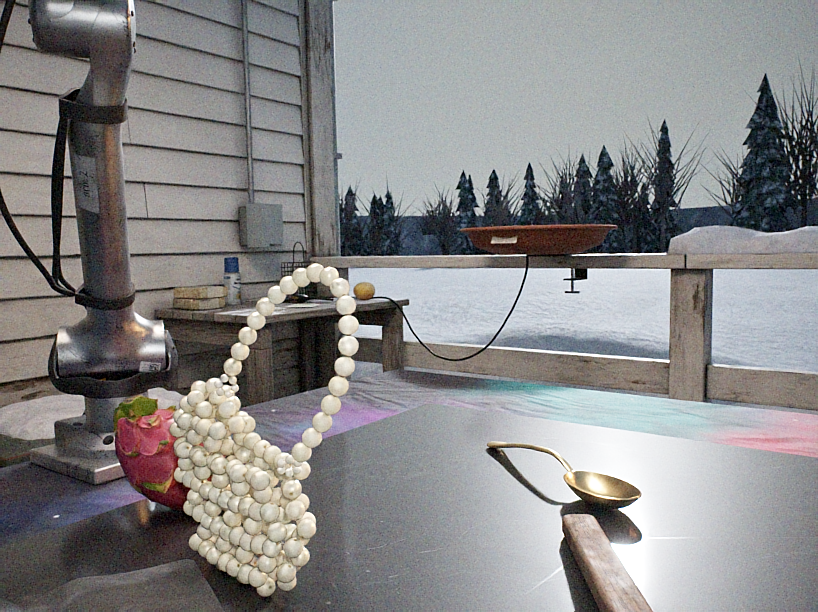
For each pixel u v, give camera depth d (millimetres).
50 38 549
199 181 2180
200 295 1994
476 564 494
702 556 500
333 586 466
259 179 2378
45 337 1826
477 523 567
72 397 1622
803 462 709
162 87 2068
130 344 736
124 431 572
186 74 2128
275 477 469
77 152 617
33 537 555
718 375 1797
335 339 2559
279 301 459
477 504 609
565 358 2046
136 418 572
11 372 1752
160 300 2090
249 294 2364
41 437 1374
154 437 574
